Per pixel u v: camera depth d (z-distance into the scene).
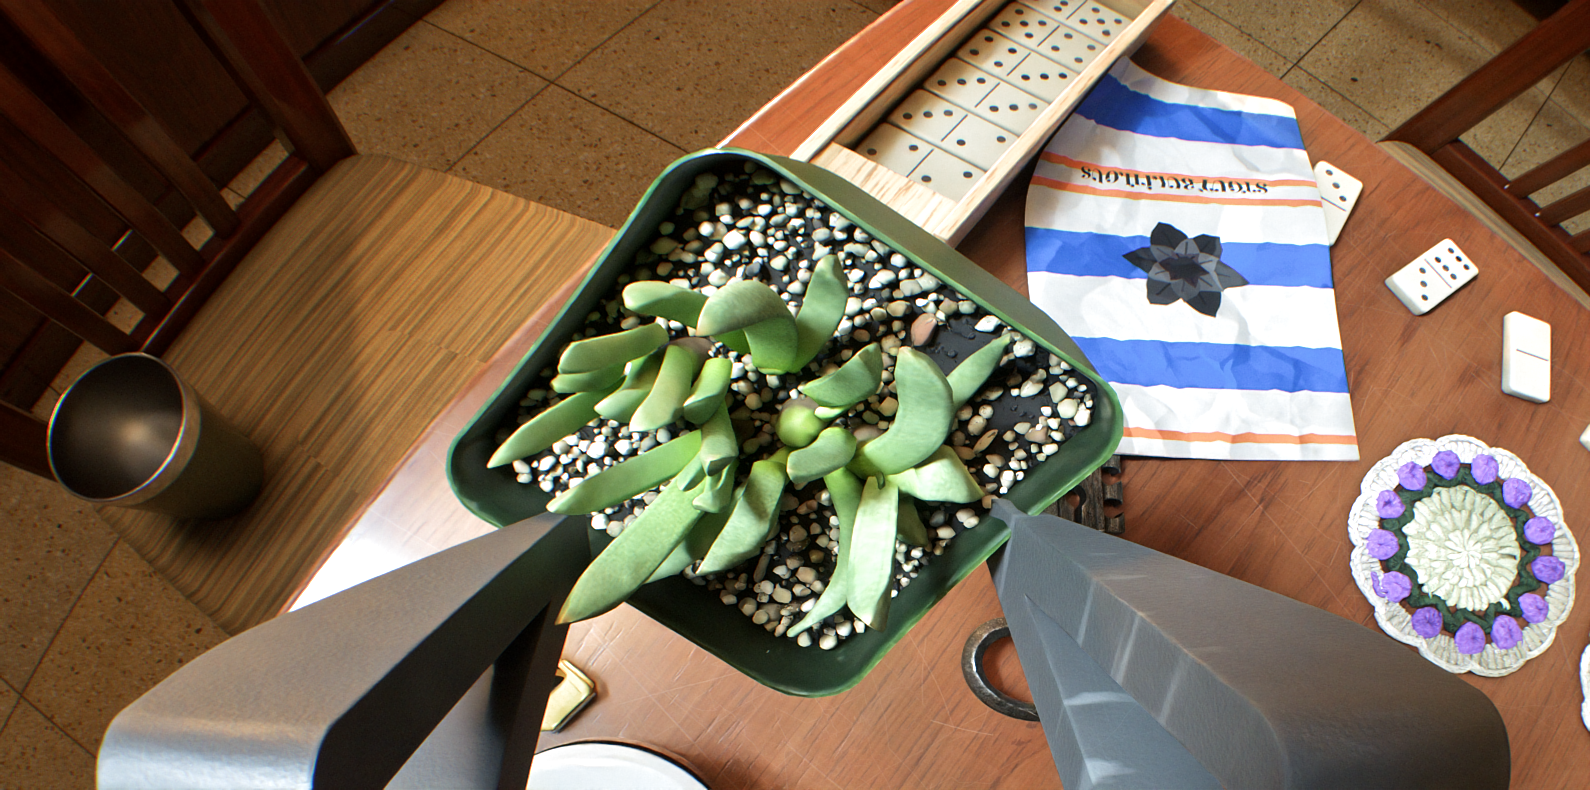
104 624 0.913
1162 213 0.436
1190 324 0.436
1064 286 0.421
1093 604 0.112
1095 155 0.424
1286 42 1.322
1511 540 0.469
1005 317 0.121
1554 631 0.473
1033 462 0.145
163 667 0.933
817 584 0.151
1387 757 0.080
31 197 0.350
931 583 0.145
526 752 0.116
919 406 0.122
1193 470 0.434
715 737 0.382
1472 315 0.477
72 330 0.445
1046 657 0.128
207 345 0.556
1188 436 0.430
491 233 0.609
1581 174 1.452
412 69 1.016
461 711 0.111
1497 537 0.469
